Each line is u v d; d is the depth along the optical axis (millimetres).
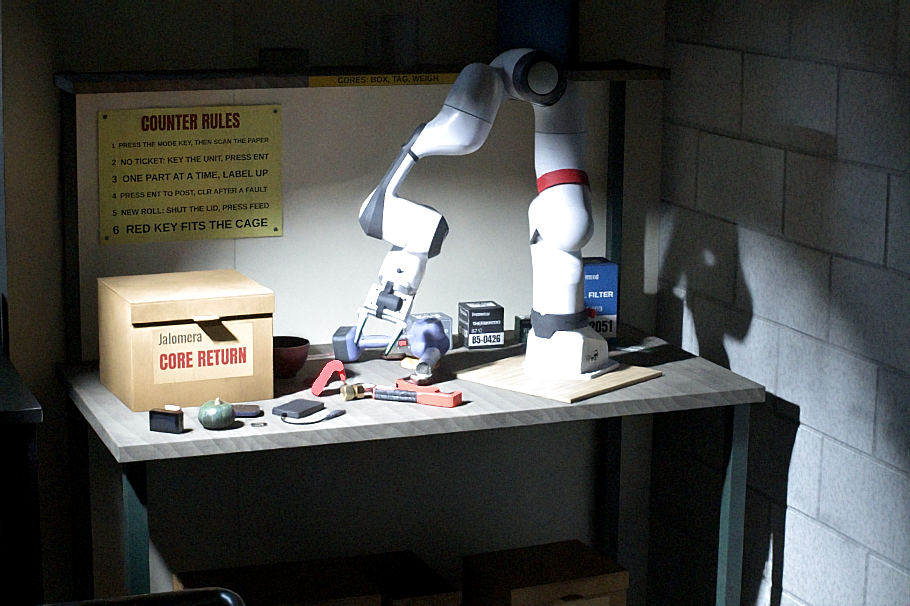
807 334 4087
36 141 4059
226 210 4250
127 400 3786
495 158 4491
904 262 3731
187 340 3779
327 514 4475
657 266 4711
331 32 4280
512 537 4681
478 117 3902
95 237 4146
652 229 4688
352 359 4187
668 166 4634
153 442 3547
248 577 4087
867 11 3800
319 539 4478
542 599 4171
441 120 3901
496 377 4057
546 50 4262
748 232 4295
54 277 4124
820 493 4071
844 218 3924
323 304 4383
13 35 4000
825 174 3983
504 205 4521
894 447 3795
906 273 3731
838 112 3928
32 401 3627
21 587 3823
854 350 3913
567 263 4058
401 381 3960
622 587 4264
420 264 3978
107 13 4072
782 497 4212
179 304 3753
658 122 4645
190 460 4319
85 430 4143
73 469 4147
